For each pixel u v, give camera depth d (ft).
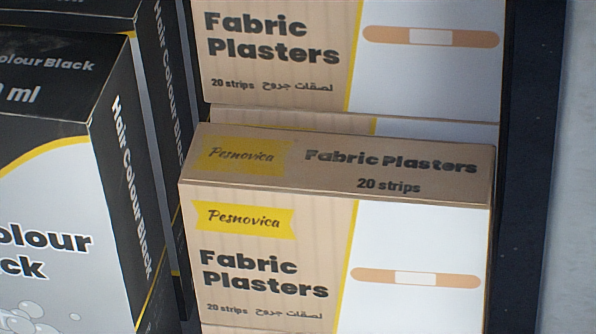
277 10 1.218
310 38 1.233
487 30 1.196
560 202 1.119
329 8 1.206
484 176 1.225
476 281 1.262
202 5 1.230
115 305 1.387
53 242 1.335
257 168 1.247
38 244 1.341
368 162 1.246
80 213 1.298
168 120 1.463
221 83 1.291
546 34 1.979
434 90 1.253
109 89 1.257
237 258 1.295
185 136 1.541
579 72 1.022
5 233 1.340
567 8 1.013
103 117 1.252
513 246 1.687
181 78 1.505
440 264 1.253
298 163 1.249
